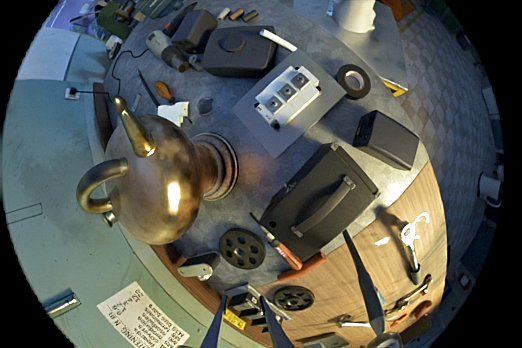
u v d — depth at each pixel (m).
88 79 0.458
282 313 0.333
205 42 0.303
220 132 0.334
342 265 0.283
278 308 0.339
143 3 0.247
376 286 0.253
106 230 0.276
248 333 0.325
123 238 0.308
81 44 0.420
